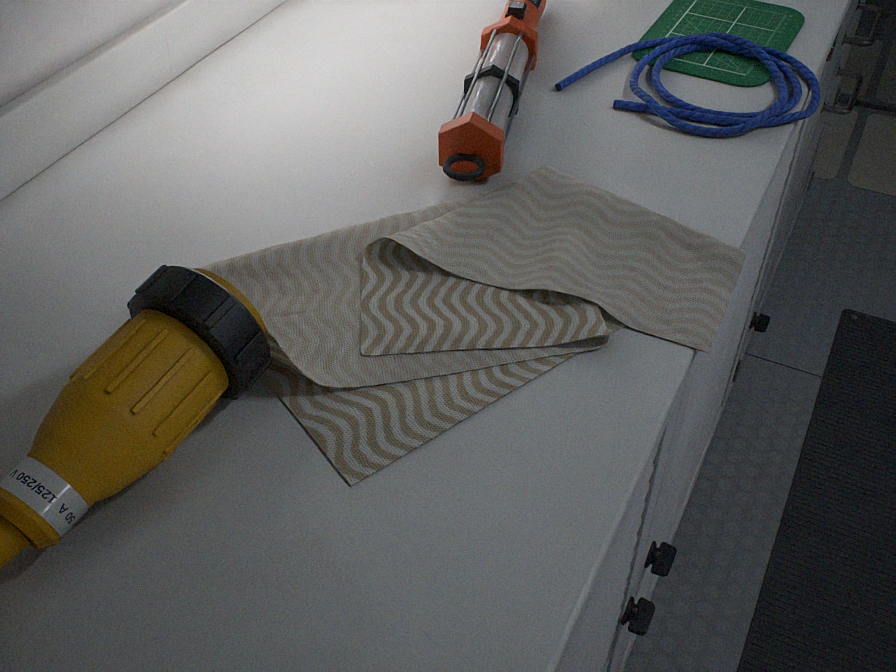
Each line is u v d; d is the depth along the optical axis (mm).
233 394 555
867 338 1827
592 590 490
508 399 573
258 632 462
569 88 847
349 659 451
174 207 722
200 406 524
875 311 1887
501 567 487
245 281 647
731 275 650
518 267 656
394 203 722
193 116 820
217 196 732
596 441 548
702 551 1485
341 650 455
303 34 931
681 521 1527
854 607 1408
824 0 971
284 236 694
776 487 1574
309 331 616
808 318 1874
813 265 1994
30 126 733
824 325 1859
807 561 1465
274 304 635
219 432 556
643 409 565
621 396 573
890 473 1588
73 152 781
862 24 2807
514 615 467
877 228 2084
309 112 822
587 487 524
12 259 678
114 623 467
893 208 2137
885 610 1403
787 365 1780
